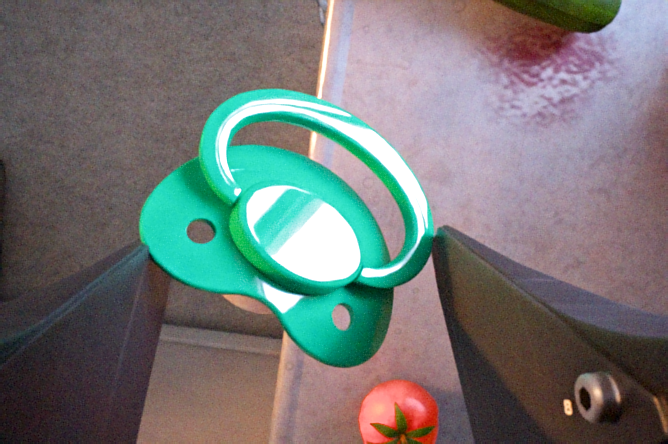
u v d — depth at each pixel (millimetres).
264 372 1210
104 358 104
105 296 103
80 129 1294
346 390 433
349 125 150
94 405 100
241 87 1276
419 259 148
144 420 969
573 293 94
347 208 154
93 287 99
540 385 91
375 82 396
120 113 1288
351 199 157
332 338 138
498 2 367
